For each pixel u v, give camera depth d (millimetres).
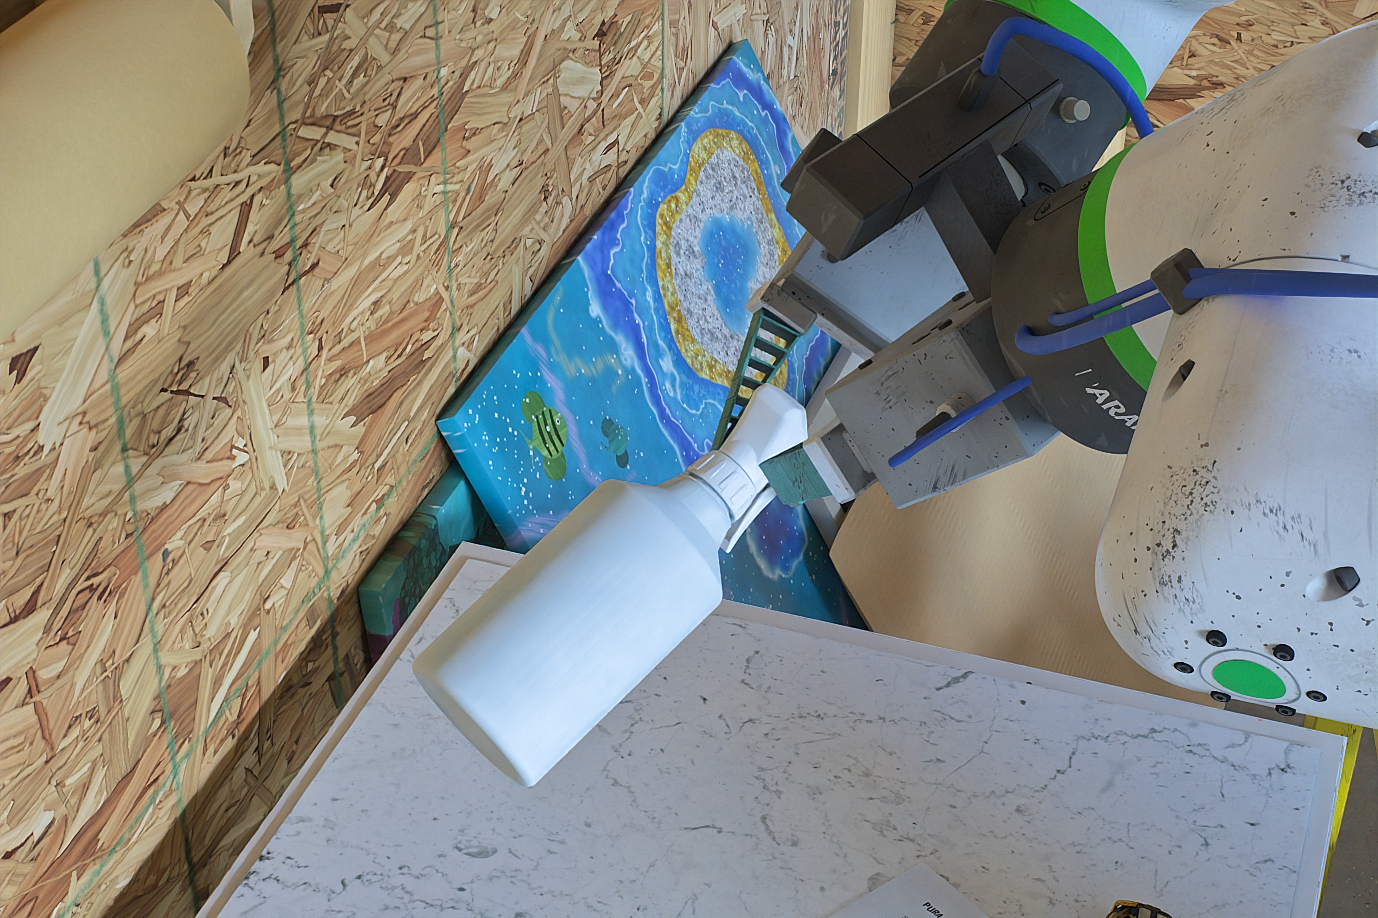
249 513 1380
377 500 1561
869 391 898
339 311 1445
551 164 1753
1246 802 1358
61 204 879
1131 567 657
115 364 1197
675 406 1880
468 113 1580
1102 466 2510
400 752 1388
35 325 1117
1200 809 1353
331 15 1354
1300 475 632
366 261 1469
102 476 1207
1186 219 745
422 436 1615
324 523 1486
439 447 1649
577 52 1759
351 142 1413
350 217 1433
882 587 2044
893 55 2725
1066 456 2438
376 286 1491
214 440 1319
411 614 1498
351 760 1381
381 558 1582
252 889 1294
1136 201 768
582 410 1762
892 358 881
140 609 1274
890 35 2691
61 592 1190
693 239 1965
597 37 1795
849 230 831
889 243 1057
